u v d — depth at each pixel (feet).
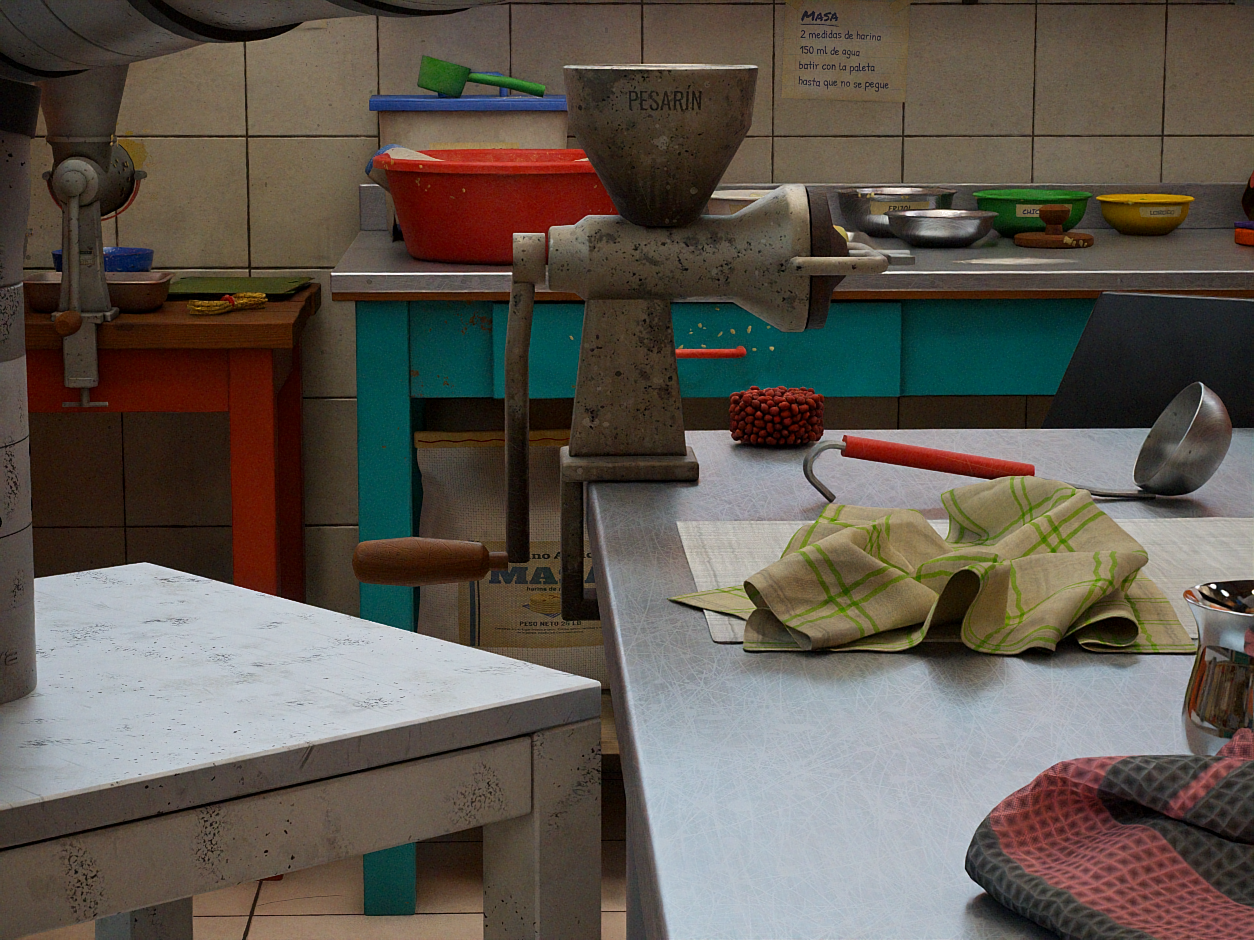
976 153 14.229
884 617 4.232
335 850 3.683
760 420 6.124
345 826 3.689
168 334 12.316
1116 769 2.974
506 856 3.964
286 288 13.425
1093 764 2.989
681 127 5.516
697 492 5.584
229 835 3.567
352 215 14.155
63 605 4.462
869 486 5.657
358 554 5.779
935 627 4.337
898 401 14.417
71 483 14.317
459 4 2.700
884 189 14.025
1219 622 3.174
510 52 14.056
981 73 14.165
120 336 12.309
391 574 5.774
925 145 14.212
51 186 12.710
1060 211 13.086
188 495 14.350
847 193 13.582
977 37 14.136
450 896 12.612
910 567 4.473
